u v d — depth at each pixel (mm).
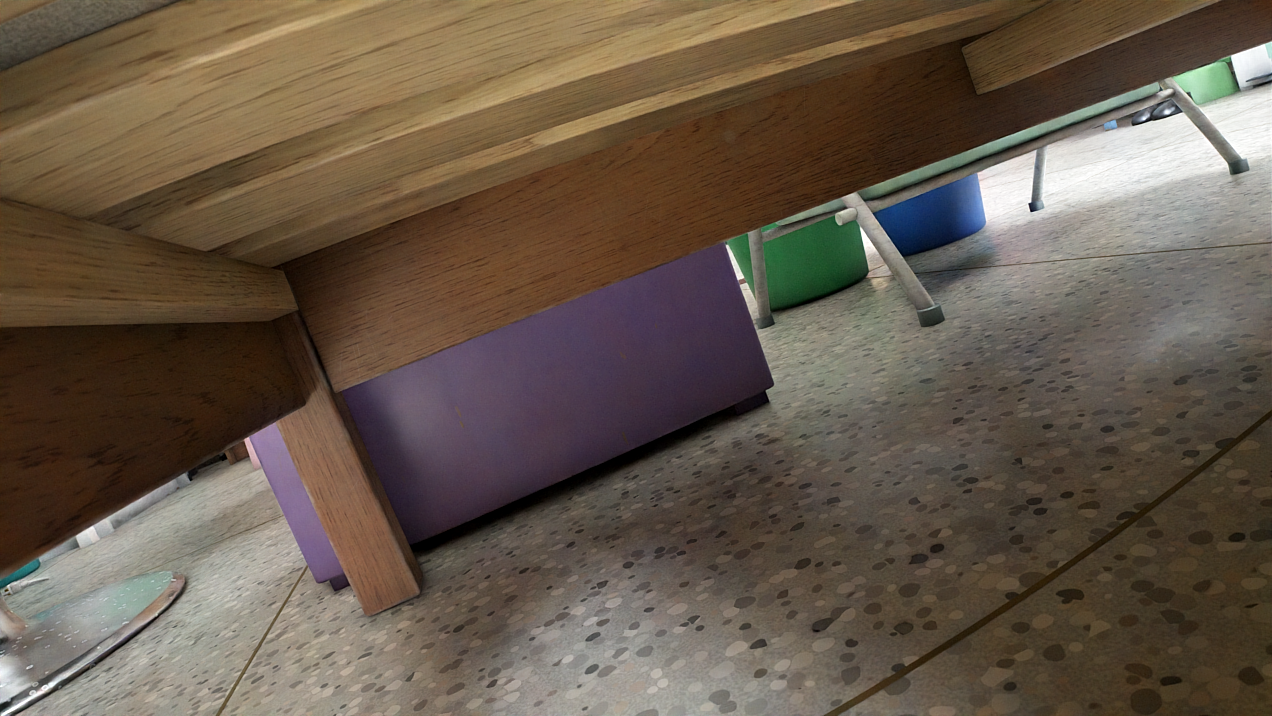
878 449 505
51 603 1081
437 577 581
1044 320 645
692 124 600
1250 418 333
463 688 384
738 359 719
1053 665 239
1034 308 697
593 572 481
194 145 206
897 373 666
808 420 631
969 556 331
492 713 349
